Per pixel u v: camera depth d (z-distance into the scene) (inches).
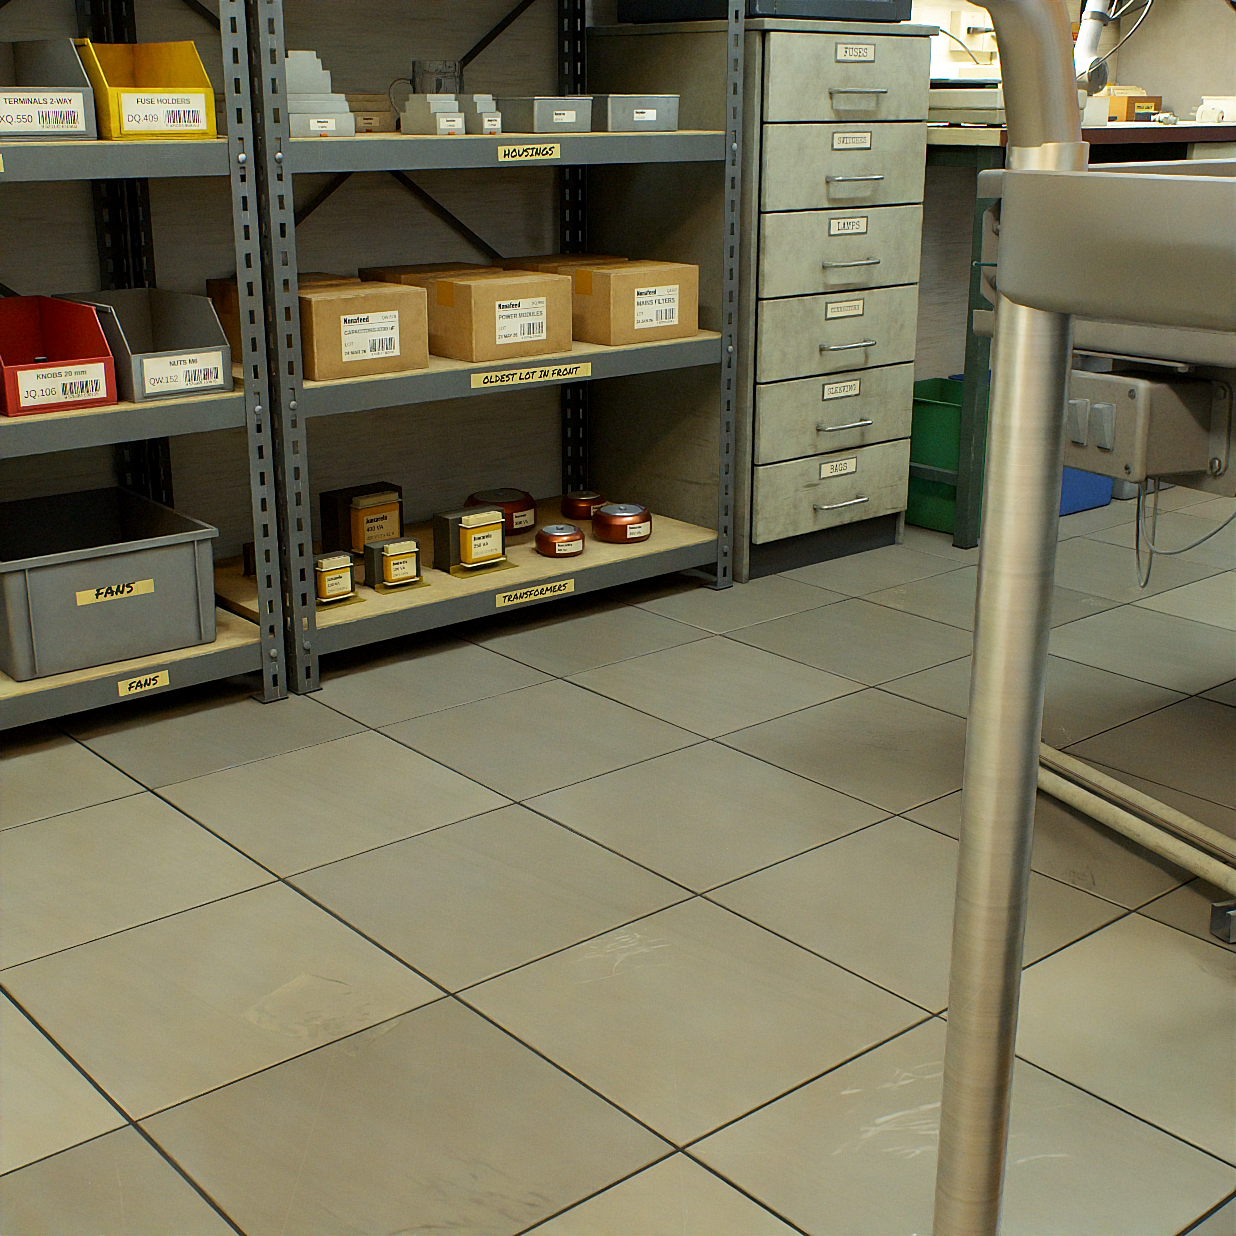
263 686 99.84
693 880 75.13
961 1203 24.27
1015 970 23.21
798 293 116.81
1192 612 114.43
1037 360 20.57
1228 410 69.69
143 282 103.47
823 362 120.09
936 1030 63.05
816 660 104.59
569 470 132.03
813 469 122.01
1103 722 94.30
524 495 119.43
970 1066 23.60
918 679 101.17
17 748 90.27
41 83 87.31
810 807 82.88
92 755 89.32
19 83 89.33
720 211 115.45
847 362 121.75
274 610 95.91
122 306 96.31
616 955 68.54
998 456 21.13
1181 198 18.38
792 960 68.16
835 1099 58.69
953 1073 23.84
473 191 120.19
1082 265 19.50
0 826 80.60
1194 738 91.87
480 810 82.48
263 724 93.78
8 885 74.56
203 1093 59.14
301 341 95.65
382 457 120.33
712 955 68.55
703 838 79.39
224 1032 62.89
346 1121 57.39
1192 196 18.28
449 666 103.43
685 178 117.45
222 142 87.55
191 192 106.36
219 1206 53.04
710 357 113.81
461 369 100.76
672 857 77.40
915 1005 64.94
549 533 112.70
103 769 87.46
